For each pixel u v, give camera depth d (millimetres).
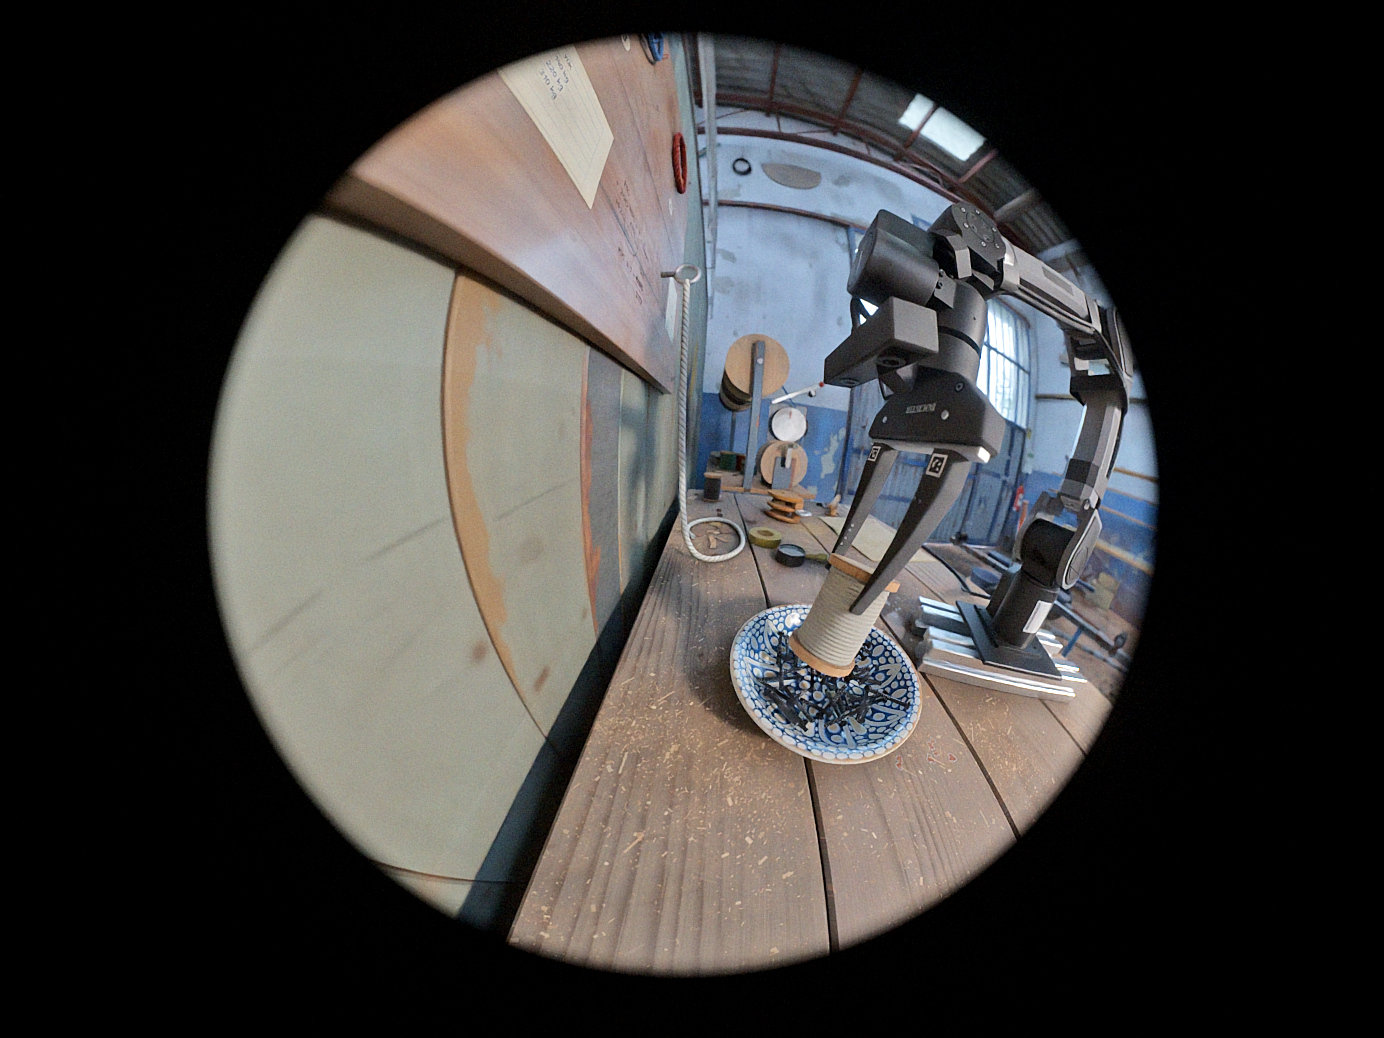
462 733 76
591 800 98
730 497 898
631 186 134
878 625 276
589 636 258
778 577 404
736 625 293
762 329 2339
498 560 124
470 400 92
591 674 262
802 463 1134
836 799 92
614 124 66
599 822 84
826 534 604
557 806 141
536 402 143
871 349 107
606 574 305
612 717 167
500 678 116
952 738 102
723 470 1585
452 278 59
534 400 141
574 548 220
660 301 323
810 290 2116
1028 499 2107
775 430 1206
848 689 185
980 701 121
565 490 196
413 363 58
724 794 110
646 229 201
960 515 2514
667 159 185
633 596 450
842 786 101
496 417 112
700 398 2029
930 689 162
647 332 289
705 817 94
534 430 147
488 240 53
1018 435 1974
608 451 277
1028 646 115
